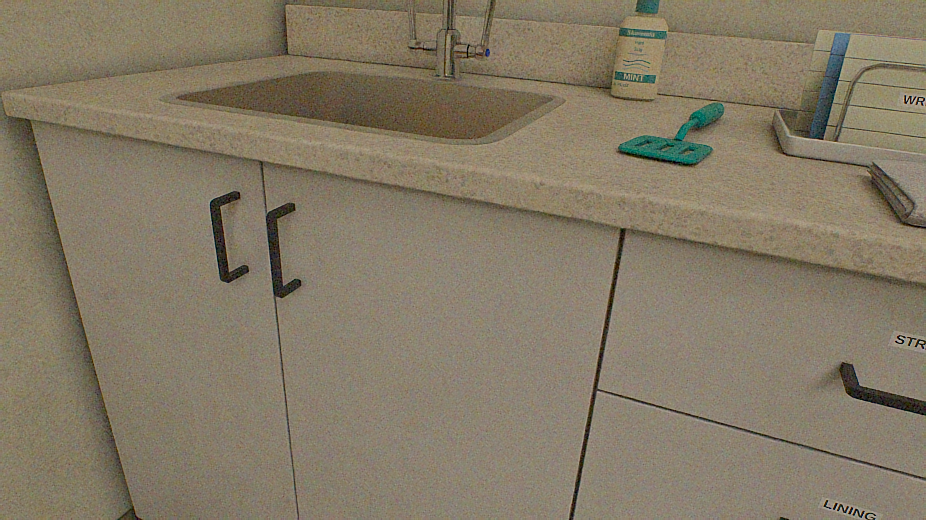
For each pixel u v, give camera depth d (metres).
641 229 0.480
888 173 0.504
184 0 0.994
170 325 0.822
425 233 0.596
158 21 0.956
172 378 0.870
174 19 0.984
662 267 0.513
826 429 0.509
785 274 0.474
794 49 0.879
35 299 0.860
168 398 0.895
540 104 0.904
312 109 1.022
